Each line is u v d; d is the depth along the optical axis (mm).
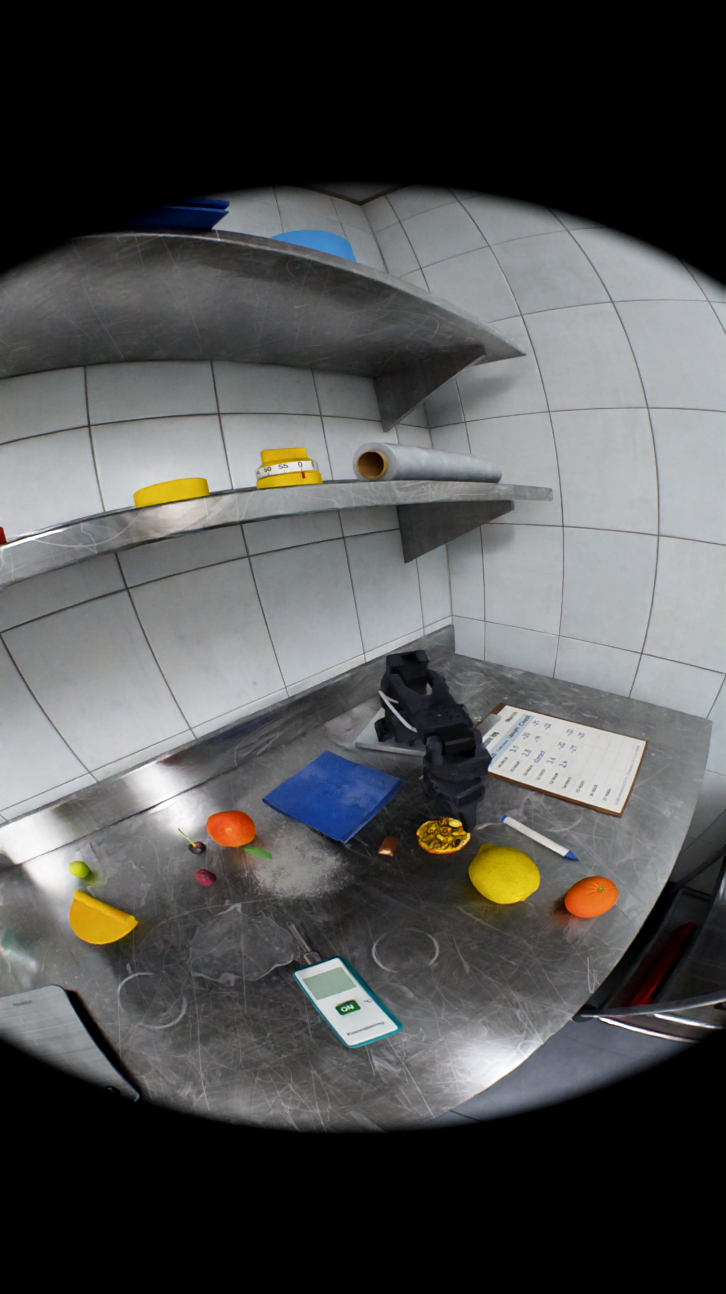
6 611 356
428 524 710
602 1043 269
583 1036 325
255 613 621
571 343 382
